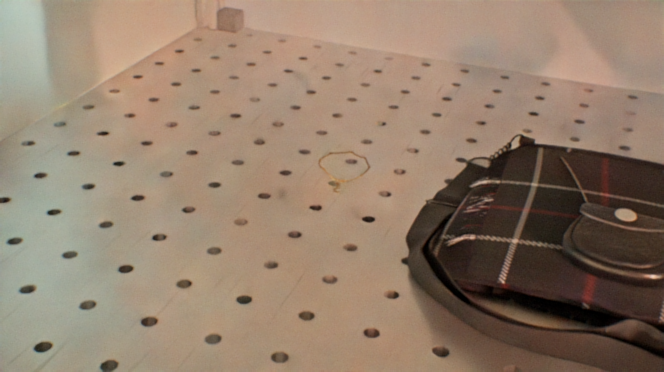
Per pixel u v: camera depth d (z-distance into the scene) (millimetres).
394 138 892
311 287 650
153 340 589
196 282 650
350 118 932
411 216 751
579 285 634
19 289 635
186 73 1026
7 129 849
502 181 776
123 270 669
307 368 569
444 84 1032
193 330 600
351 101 986
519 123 939
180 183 786
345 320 616
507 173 790
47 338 587
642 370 566
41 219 721
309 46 1131
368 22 1117
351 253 694
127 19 1010
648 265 627
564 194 745
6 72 832
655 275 621
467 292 654
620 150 888
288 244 702
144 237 703
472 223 712
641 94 1027
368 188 793
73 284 642
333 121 923
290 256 687
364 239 714
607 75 1041
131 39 1027
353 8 1115
